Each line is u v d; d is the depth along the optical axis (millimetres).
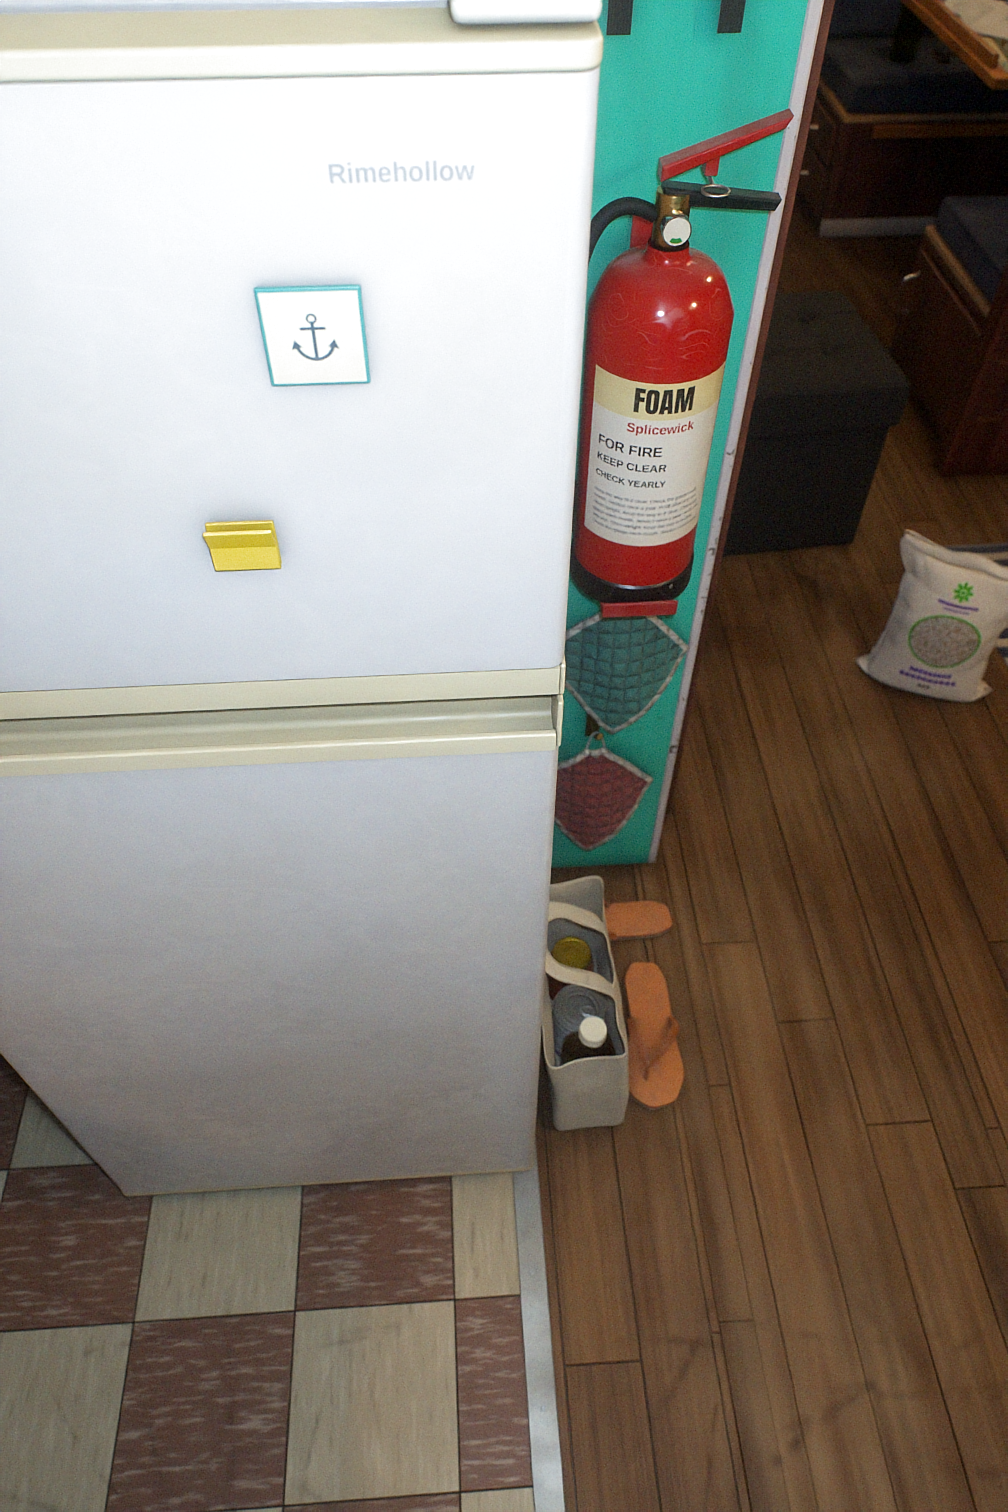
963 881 1962
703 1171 1617
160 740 794
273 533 617
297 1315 1486
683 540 1200
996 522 2662
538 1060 1246
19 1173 1612
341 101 451
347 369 540
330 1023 1125
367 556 642
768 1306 1495
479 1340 1466
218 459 583
